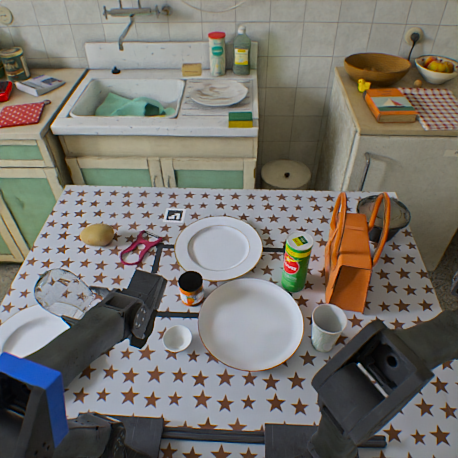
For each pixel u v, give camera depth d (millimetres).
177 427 816
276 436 795
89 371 929
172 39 1781
